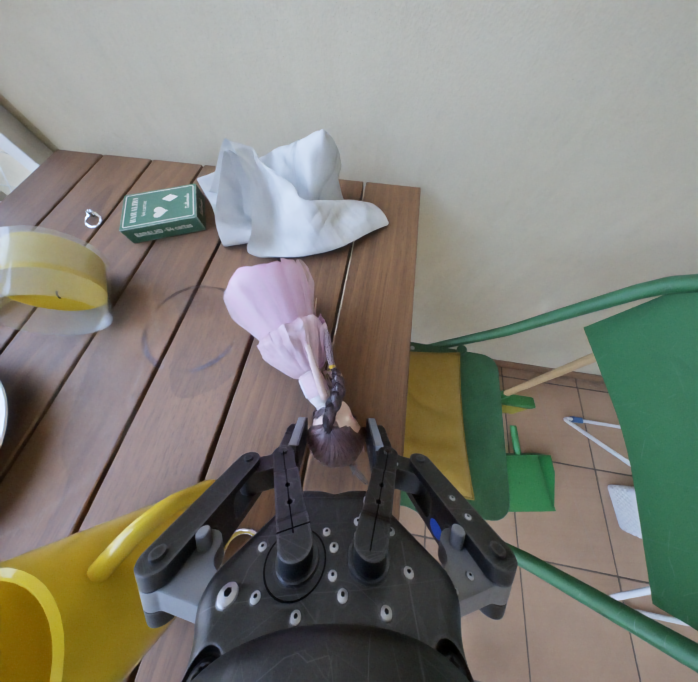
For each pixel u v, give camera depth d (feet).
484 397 1.559
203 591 0.224
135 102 0.938
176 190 0.887
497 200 1.067
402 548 0.253
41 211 0.935
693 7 0.557
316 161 0.687
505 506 1.323
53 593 0.265
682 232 1.065
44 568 0.282
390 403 0.639
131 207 0.852
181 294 0.779
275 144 0.999
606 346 1.051
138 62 0.820
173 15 0.704
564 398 3.010
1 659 0.332
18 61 0.875
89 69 0.862
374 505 0.286
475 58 0.686
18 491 0.562
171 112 0.950
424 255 1.469
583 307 1.039
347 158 1.004
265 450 0.595
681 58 0.627
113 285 0.795
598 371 2.787
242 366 0.699
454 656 0.177
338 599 0.206
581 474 2.679
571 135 0.812
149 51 0.789
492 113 0.793
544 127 0.804
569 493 2.607
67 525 0.536
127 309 0.758
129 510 0.547
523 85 0.721
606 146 0.824
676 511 0.772
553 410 2.953
